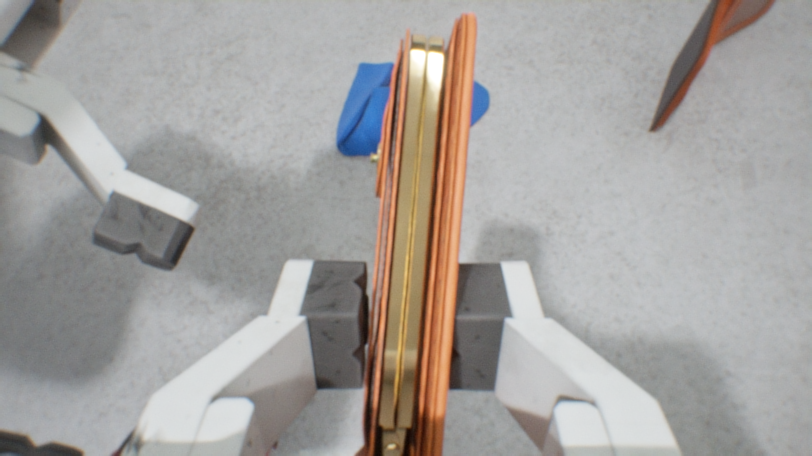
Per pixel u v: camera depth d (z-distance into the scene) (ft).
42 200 1.710
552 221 1.530
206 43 1.897
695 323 1.389
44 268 1.618
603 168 1.578
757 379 1.326
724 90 1.640
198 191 1.671
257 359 0.246
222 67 1.850
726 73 1.662
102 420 1.431
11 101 0.331
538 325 0.267
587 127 1.634
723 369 1.341
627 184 1.552
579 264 1.475
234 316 1.507
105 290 1.573
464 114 0.268
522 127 1.654
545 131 1.642
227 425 0.213
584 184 1.564
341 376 0.300
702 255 1.454
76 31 1.975
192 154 1.725
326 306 0.280
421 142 0.293
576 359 0.245
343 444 1.354
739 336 1.367
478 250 1.517
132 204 0.361
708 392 1.324
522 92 1.702
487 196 1.577
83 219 1.670
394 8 1.881
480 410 1.356
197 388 0.228
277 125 1.738
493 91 1.714
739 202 1.501
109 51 1.924
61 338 1.529
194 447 0.204
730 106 1.618
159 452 0.203
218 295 1.535
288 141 1.711
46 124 0.354
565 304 1.437
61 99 0.346
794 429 1.277
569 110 1.662
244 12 1.937
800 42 1.680
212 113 1.780
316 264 0.310
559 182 1.573
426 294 0.308
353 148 1.654
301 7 1.921
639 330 1.395
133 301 1.552
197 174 1.695
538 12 1.817
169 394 0.225
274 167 1.680
